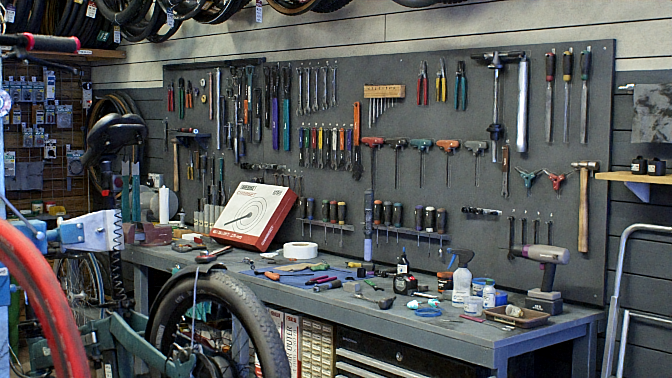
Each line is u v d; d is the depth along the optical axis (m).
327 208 3.849
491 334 2.522
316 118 3.920
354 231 3.758
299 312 3.343
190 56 4.778
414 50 3.448
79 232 2.204
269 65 4.178
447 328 2.588
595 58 2.795
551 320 2.701
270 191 4.078
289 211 4.115
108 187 2.293
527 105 3.012
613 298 2.739
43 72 5.521
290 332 3.319
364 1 3.660
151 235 4.124
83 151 5.606
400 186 3.522
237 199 4.223
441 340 2.606
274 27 4.171
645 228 2.689
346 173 3.779
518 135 3.003
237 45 4.416
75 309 4.773
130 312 2.289
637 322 2.749
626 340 2.734
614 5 2.754
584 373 2.810
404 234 3.519
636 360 2.759
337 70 3.790
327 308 3.022
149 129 5.189
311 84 3.935
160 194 4.592
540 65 2.962
